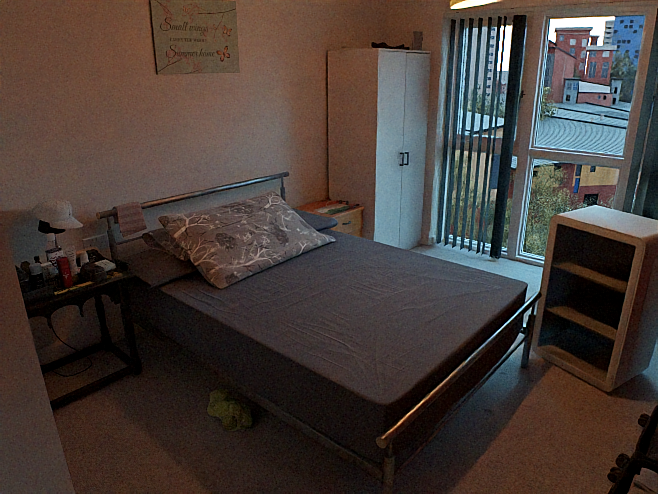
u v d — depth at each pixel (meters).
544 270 2.701
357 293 2.487
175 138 3.070
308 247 3.012
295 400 1.969
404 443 1.795
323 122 4.068
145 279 2.561
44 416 1.255
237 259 2.699
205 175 3.304
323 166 4.190
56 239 2.650
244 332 2.118
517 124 4.013
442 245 4.686
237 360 2.195
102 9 2.558
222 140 3.345
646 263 2.239
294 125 3.826
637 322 2.377
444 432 2.258
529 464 2.056
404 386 1.746
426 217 4.648
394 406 1.686
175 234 2.695
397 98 3.868
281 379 2.005
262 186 3.716
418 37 4.062
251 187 3.636
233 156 3.447
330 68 3.897
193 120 3.139
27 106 2.394
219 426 2.309
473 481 1.976
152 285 2.498
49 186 2.562
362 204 4.046
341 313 2.283
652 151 3.314
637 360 2.510
